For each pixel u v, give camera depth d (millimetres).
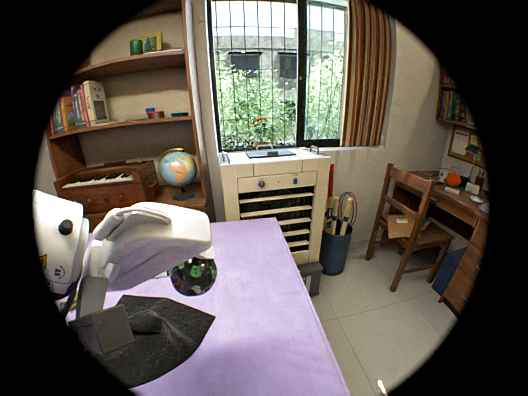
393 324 1151
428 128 1492
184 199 1107
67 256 133
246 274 585
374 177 1603
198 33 1021
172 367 345
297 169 1001
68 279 135
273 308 478
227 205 1001
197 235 175
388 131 1452
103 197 952
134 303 482
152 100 1125
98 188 929
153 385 311
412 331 1084
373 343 1057
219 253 677
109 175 1008
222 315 463
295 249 1304
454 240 1579
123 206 990
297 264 1275
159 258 183
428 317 1150
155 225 152
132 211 136
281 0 1403
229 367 354
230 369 350
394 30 1151
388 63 1274
